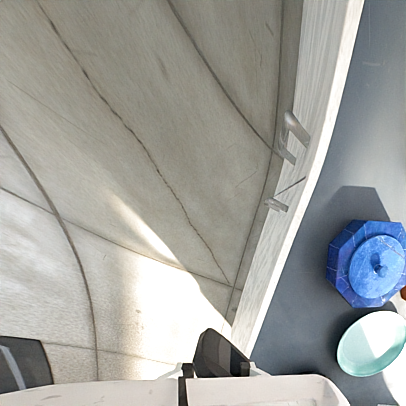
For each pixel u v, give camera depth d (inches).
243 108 23.94
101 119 23.72
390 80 9.62
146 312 32.44
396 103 9.88
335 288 12.81
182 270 30.32
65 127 23.97
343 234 11.32
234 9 22.75
